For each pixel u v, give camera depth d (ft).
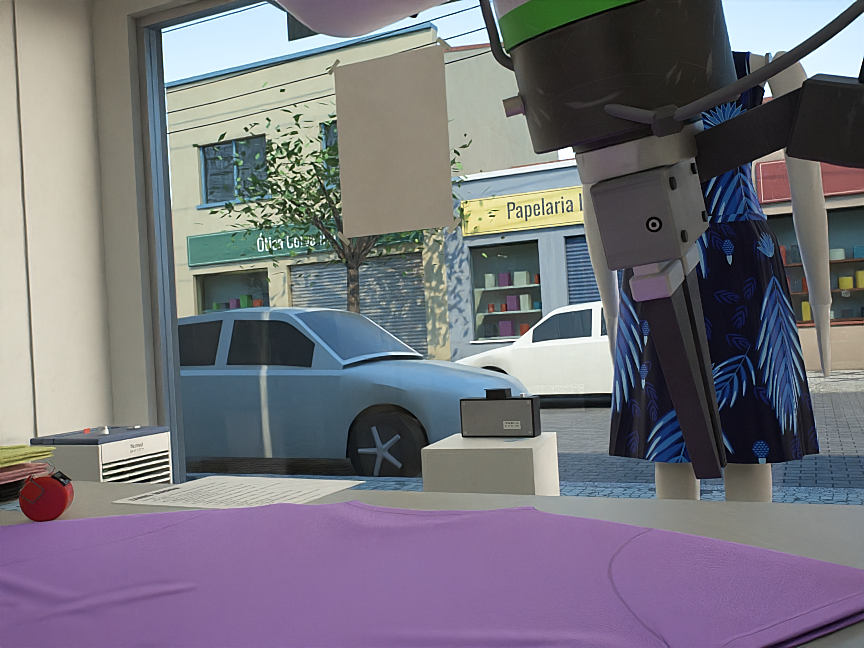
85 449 8.319
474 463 6.955
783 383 5.878
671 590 1.474
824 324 6.134
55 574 1.820
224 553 1.918
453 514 2.211
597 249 6.843
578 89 1.189
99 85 10.657
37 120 9.838
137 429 8.953
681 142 1.241
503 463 6.870
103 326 10.575
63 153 10.157
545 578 1.587
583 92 1.186
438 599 1.498
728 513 2.087
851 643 1.231
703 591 1.458
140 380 10.441
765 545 1.779
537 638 1.283
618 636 1.283
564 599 1.458
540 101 1.248
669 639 1.262
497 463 6.887
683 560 1.653
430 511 2.268
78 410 10.143
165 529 2.209
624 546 1.781
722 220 6.075
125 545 2.053
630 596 1.454
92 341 10.400
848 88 1.081
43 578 1.793
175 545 2.023
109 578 1.763
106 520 2.370
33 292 9.609
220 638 1.363
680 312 1.317
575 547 1.795
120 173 10.529
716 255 6.032
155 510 2.553
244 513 2.361
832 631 1.272
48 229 9.892
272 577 1.700
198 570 1.785
